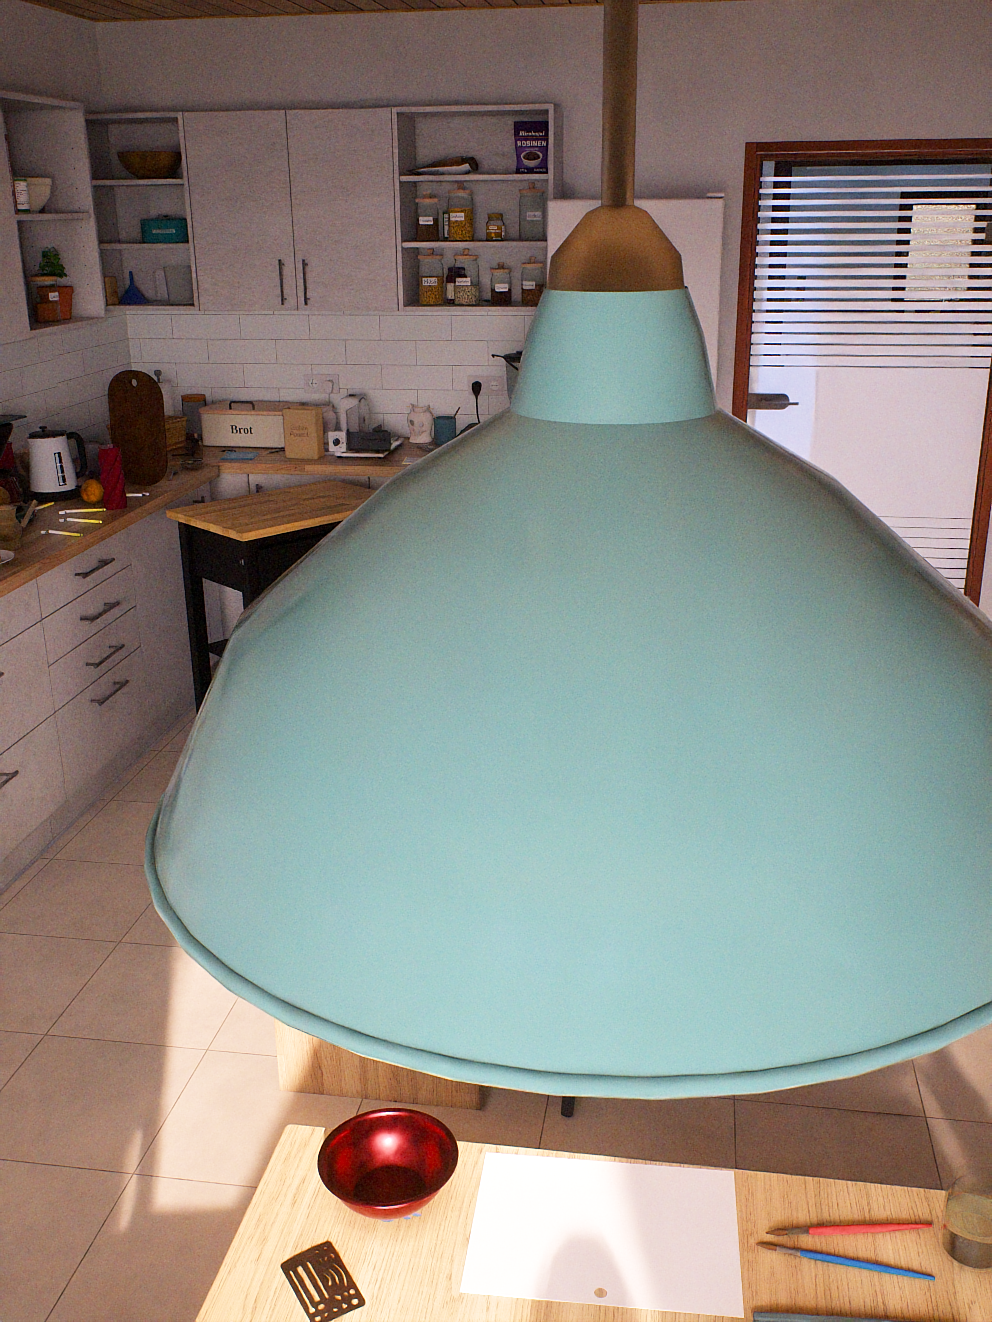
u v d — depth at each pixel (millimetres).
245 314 5264
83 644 3876
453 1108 2723
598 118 4806
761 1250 1389
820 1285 1343
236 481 4900
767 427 5103
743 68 4673
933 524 5130
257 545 3889
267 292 4888
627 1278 1354
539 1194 1469
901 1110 2704
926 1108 2709
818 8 4571
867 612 379
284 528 3915
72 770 3841
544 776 338
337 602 400
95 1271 2315
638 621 358
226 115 4692
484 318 5119
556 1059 330
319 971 355
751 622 362
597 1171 1503
